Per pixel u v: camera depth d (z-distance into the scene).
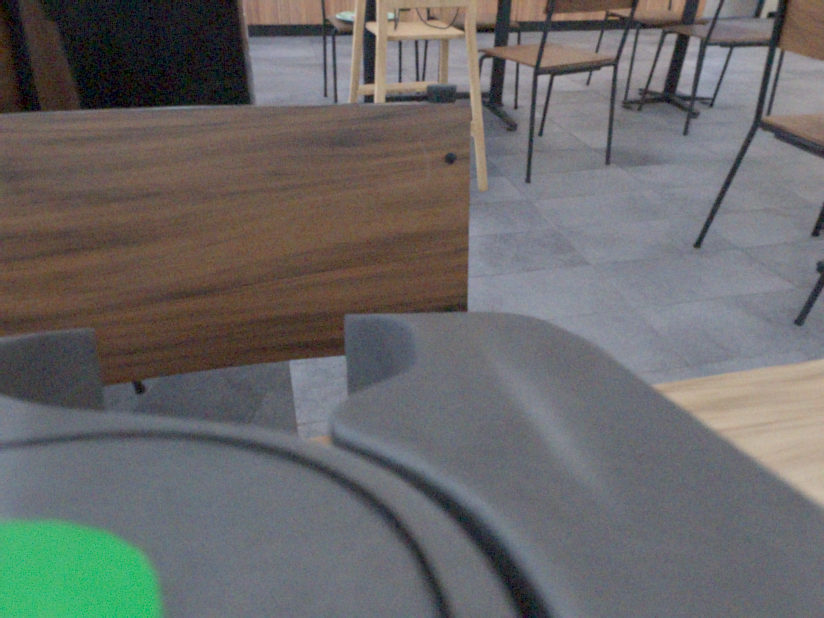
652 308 1.708
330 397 1.365
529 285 1.801
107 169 0.388
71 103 0.642
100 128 0.378
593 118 3.320
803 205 2.351
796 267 1.928
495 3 5.460
